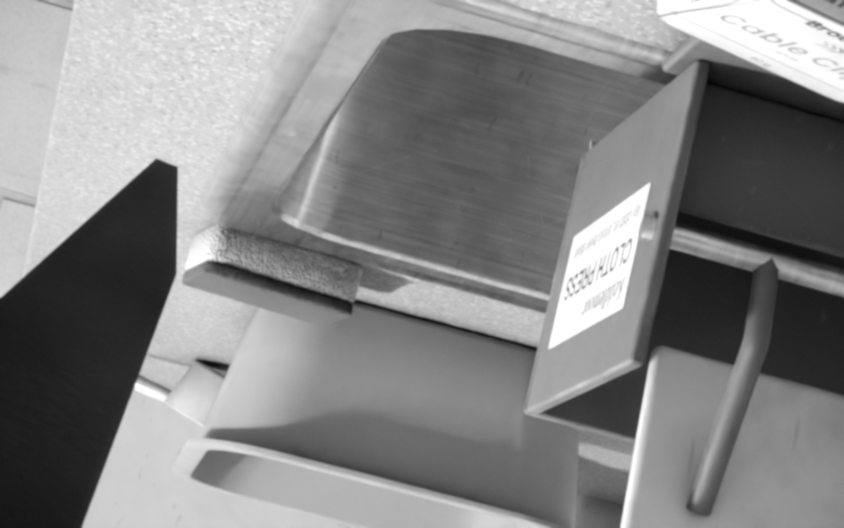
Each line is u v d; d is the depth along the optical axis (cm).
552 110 147.5
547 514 159.7
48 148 139.4
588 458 204.4
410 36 146.4
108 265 14.0
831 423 96.5
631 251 95.2
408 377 160.1
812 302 110.7
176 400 199.6
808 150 96.3
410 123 145.9
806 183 96.0
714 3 80.6
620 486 215.8
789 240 95.7
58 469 11.8
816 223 95.8
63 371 12.7
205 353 197.8
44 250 170.3
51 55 276.9
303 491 184.1
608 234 100.1
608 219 100.9
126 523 219.2
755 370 92.2
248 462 183.5
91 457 12.0
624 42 96.8
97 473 11.9
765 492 94.8
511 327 158.2
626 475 208.7
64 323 13.1
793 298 110.6
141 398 221.4
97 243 14.2
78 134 134.3
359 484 184.7
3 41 276.1
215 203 141.2
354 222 144.6
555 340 104.7
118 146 134.8
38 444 11.9
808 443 95.9
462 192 146.0
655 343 109.0
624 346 92.3
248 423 158.0
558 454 161.4
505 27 98.1
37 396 12.3
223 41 110.3
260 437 157.3
